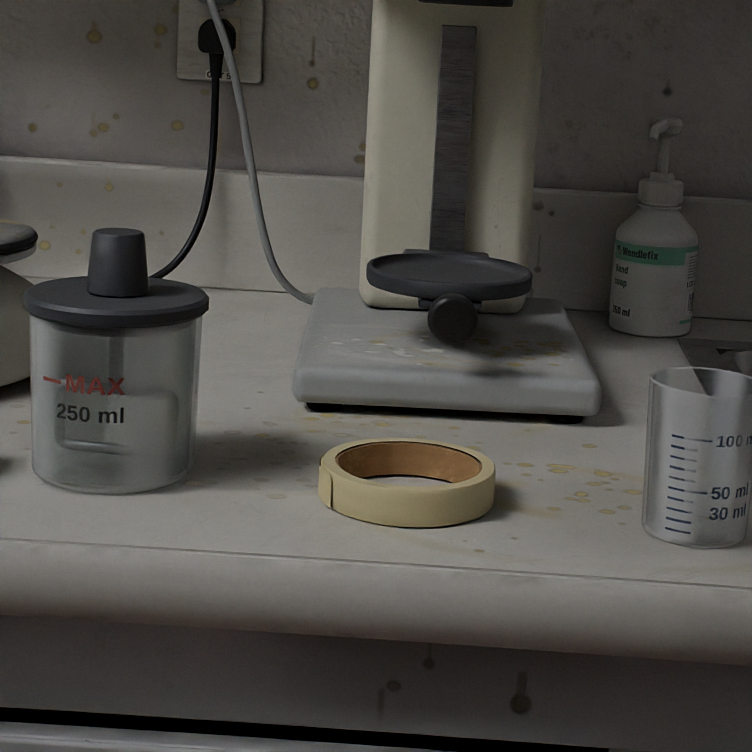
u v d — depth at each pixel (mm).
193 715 785
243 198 1313
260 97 1317
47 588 732
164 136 1327
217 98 1296
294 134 1322
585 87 1304
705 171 1312
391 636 733
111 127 1328
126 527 761
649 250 1219
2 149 1335
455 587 725
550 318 1141
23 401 965
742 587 728
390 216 1121
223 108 1320
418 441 858
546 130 1312
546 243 1309
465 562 738
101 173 1315
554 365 999
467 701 777
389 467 855
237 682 780
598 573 734
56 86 1323
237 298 1297
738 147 1307
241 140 1325
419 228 1123
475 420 976
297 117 1319
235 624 734
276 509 796
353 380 964
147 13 1309
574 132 1311
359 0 1299
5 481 818
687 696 771
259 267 1324
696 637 723
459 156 1104
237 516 783
